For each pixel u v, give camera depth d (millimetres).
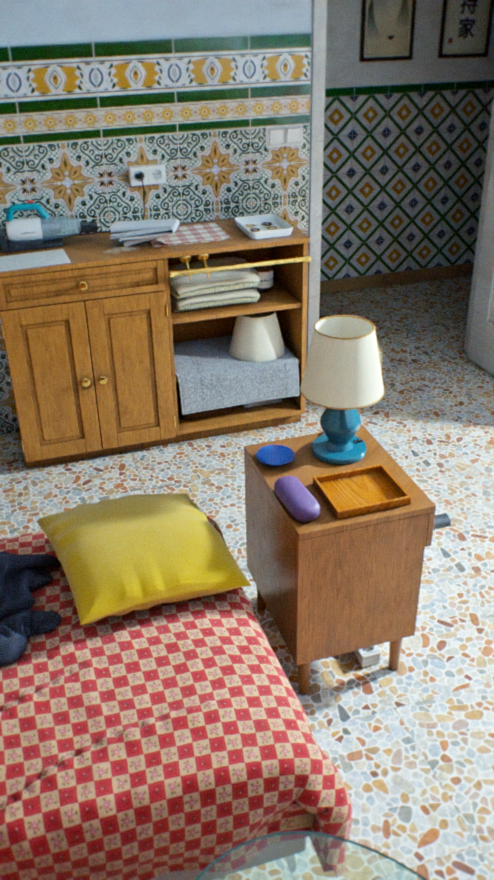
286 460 2125
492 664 2248
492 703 2129
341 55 4185
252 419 3331
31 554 1956
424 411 3522
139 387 3088
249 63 3005
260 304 3152
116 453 3258
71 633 1757
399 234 4775
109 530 1873
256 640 1789
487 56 4404
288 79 3076
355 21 4124
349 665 2255
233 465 3167
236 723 1559
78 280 2827
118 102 2932
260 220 3187
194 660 1698
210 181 3171
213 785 1468
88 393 3033
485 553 2672
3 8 2689
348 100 4306
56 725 1552
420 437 3331
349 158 4461
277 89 3081
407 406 3564
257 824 1524
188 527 1917
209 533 1929
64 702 1599
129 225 2923
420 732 2053
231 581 1854
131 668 1679
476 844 1784
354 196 4576
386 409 3543
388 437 3335
